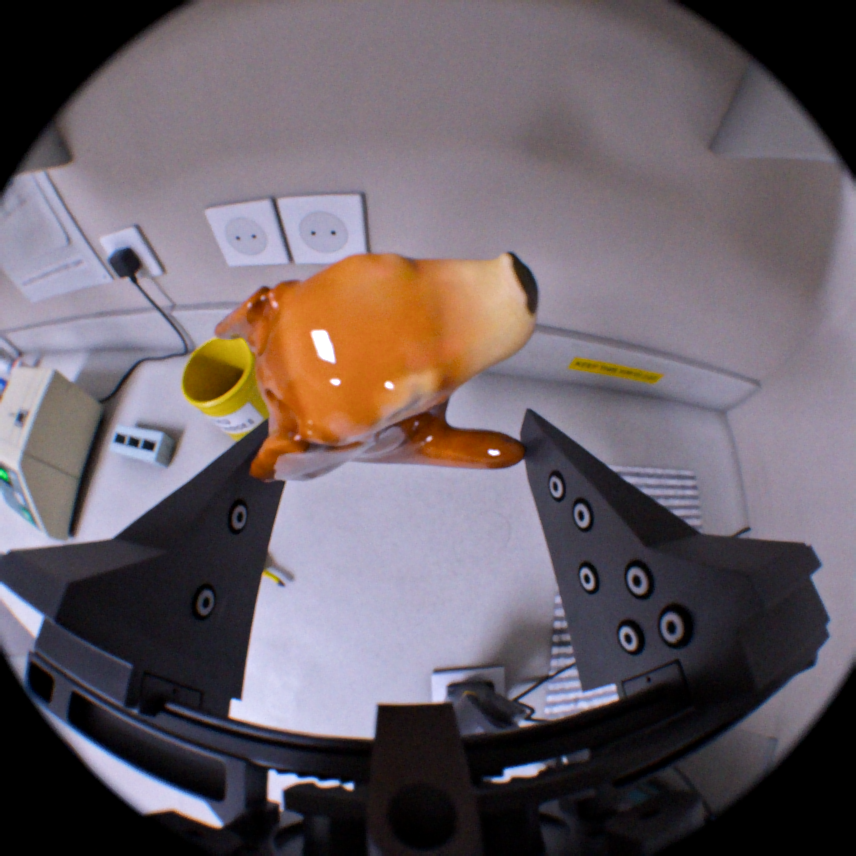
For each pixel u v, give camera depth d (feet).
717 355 1.224
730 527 1.271
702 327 1.092
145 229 0.818
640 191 0.671
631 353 1.263
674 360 1.270
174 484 1.205
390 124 0.610
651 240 0.810
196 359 1.062
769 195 0.486
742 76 0.229
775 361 1.132
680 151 0.515
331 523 1.212
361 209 0.837
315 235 0.919
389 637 1.048
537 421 0.294
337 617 1.064
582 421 1.470
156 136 0.504
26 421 0.751
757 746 0.536
